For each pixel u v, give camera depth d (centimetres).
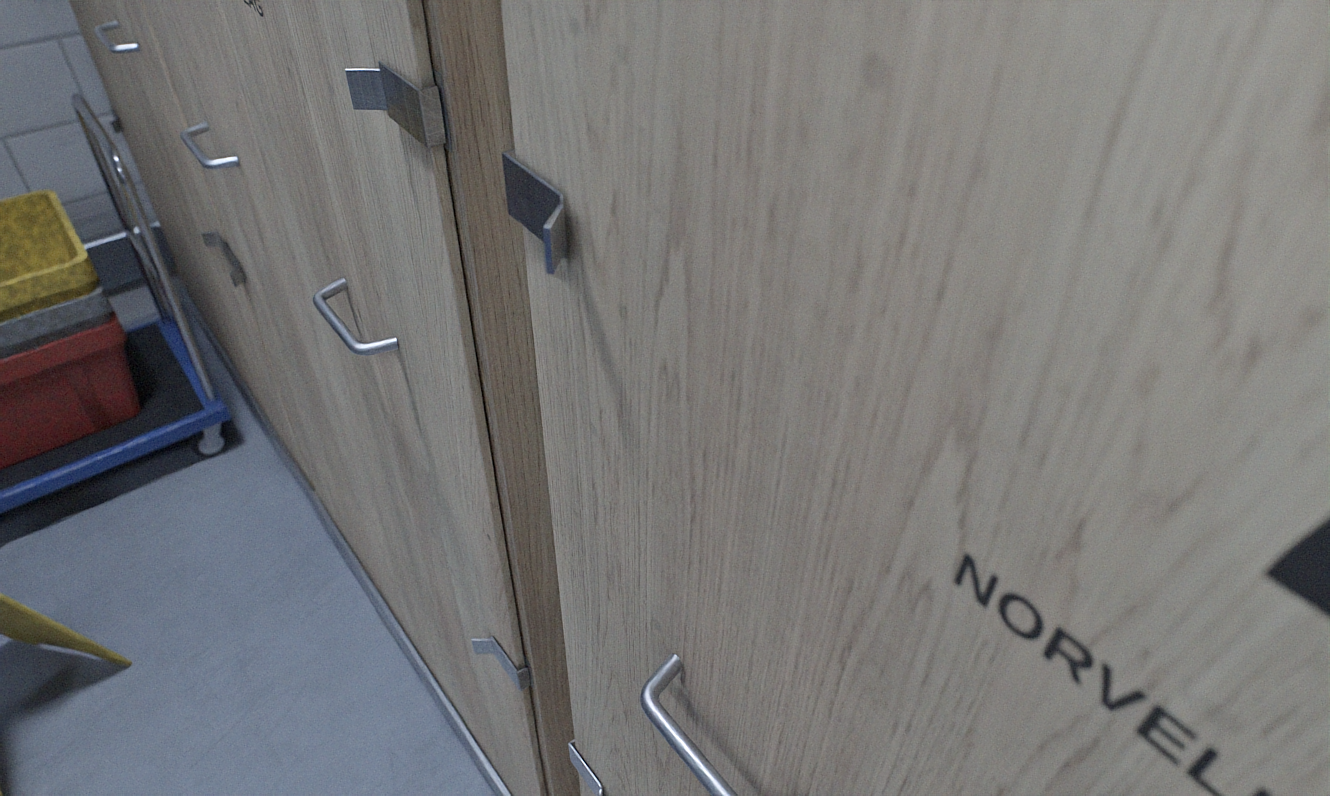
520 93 52.1
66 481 215.0
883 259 34.4
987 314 31.4
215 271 197.4
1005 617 36.9
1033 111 26.9
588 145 48.3
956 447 35.3
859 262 35.5
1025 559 34.8
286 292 137.8
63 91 239.1
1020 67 26.6
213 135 134.4
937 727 44.2
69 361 206.1
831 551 45.5
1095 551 31.8
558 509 76.4
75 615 203.3
